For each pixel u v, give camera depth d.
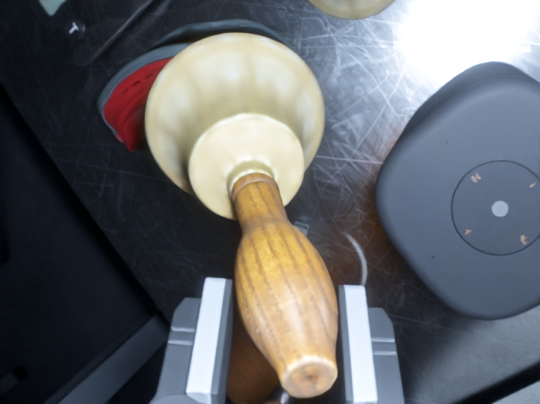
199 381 0.119
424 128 0.254
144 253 0.508
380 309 0.143
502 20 0.362
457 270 0.264
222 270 0.485
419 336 0.442
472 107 0.243
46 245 1.608
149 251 0.505
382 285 0.441
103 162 0.497
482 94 0.240
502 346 0.421
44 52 0.488
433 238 0.264
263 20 0.417
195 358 0.124
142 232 0.502
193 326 0.136
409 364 0.451
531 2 0.352
